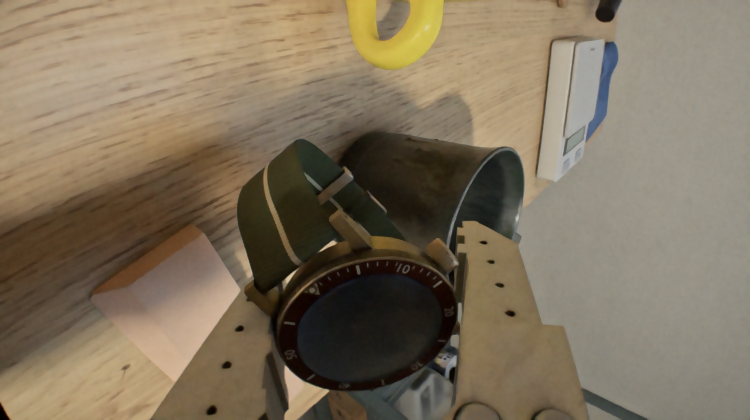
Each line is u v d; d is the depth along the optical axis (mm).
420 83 260
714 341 757
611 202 823
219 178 169
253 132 175
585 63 431
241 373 66
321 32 188
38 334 125
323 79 197
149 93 137
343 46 201
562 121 442
